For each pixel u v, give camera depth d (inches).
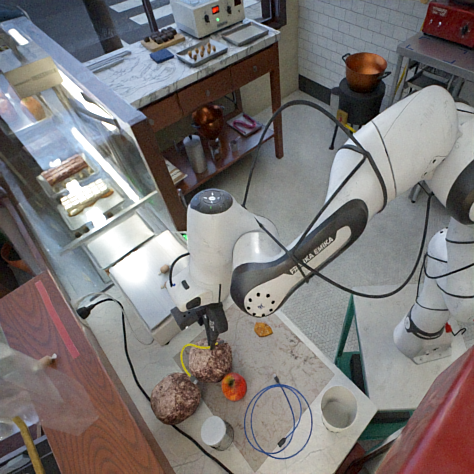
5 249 75.74
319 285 81.92
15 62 31.78
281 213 96.77
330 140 117.15
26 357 25.09
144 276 32.65
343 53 112.25
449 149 14.77
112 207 44.94
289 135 119.61
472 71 65.55
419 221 93.50
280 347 32.26
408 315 34.82
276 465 26.52
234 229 17.31
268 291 16.27
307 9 113.02
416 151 14.24
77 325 26.56
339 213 14.74
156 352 32.33
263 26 81.60
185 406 26.44
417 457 7.17
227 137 103.63
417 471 6.94
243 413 28.82
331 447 27.17
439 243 27.65
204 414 28.89
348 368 60.41
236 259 17.29
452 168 15.60
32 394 23.46
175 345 32.70
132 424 22.14
